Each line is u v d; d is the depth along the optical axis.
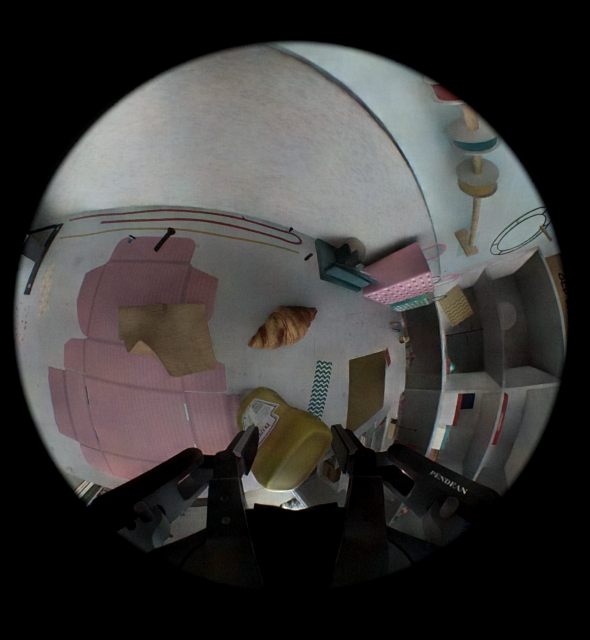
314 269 0.302
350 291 0.360
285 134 0.076
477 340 0.325
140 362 0.106
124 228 0.092
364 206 0.207
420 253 0.216
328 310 0.297
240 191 0.177
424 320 0.734
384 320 0.457
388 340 0.453
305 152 0.107
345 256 0.289
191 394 0.138
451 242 0.186
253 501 0.566
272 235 0.262
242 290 0.210
